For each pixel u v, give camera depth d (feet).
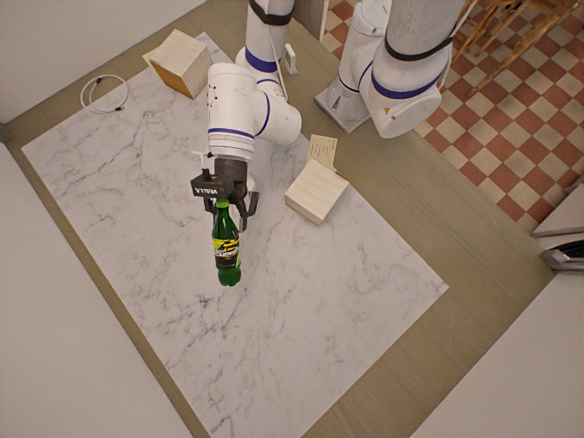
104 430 1.452
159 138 2.558
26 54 2.296
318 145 2.534
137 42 2.838
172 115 2.621
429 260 2.271
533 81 5.942
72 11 2.277
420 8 1.009
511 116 5.722
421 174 2.468
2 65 2.247
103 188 2.432
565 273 2.167
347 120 2.535
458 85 5.919
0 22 2.043
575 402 1.411
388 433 1.958
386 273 2.241
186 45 2.408
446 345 2.106
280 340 2.112
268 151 2.524
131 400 1.729
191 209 2.382
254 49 1.405
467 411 1.797
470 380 1.982
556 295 2.066
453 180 2.453
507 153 5.505
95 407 1.499
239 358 2.080
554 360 1.668
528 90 5.884
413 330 2.133
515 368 1.808
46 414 1.277
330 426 1.969
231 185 1.267
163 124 2.596
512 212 5.191
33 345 1.452
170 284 2.220
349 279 2.229
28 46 2.263
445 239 2.316
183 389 2.027
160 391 1.997
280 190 2.426
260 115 1.402
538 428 1.432
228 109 1.253
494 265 2.260
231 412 1.989
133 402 1.731
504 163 5.450
